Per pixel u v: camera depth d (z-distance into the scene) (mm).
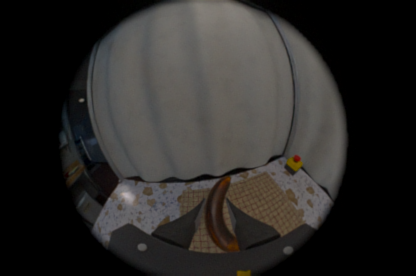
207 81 169
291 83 154
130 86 148
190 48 127
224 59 150
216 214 89
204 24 73
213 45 123
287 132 263
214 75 164
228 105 211
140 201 189
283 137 281
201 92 187
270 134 237
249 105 210
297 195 102
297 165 165
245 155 293
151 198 212
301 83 111
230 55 144
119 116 166
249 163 300
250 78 168
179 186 275
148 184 277
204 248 71
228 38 110
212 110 202
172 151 247
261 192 185
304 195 81
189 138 248
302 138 186
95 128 139
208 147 259
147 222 122
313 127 118
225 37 108
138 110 191
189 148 260
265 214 114
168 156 264
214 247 72
